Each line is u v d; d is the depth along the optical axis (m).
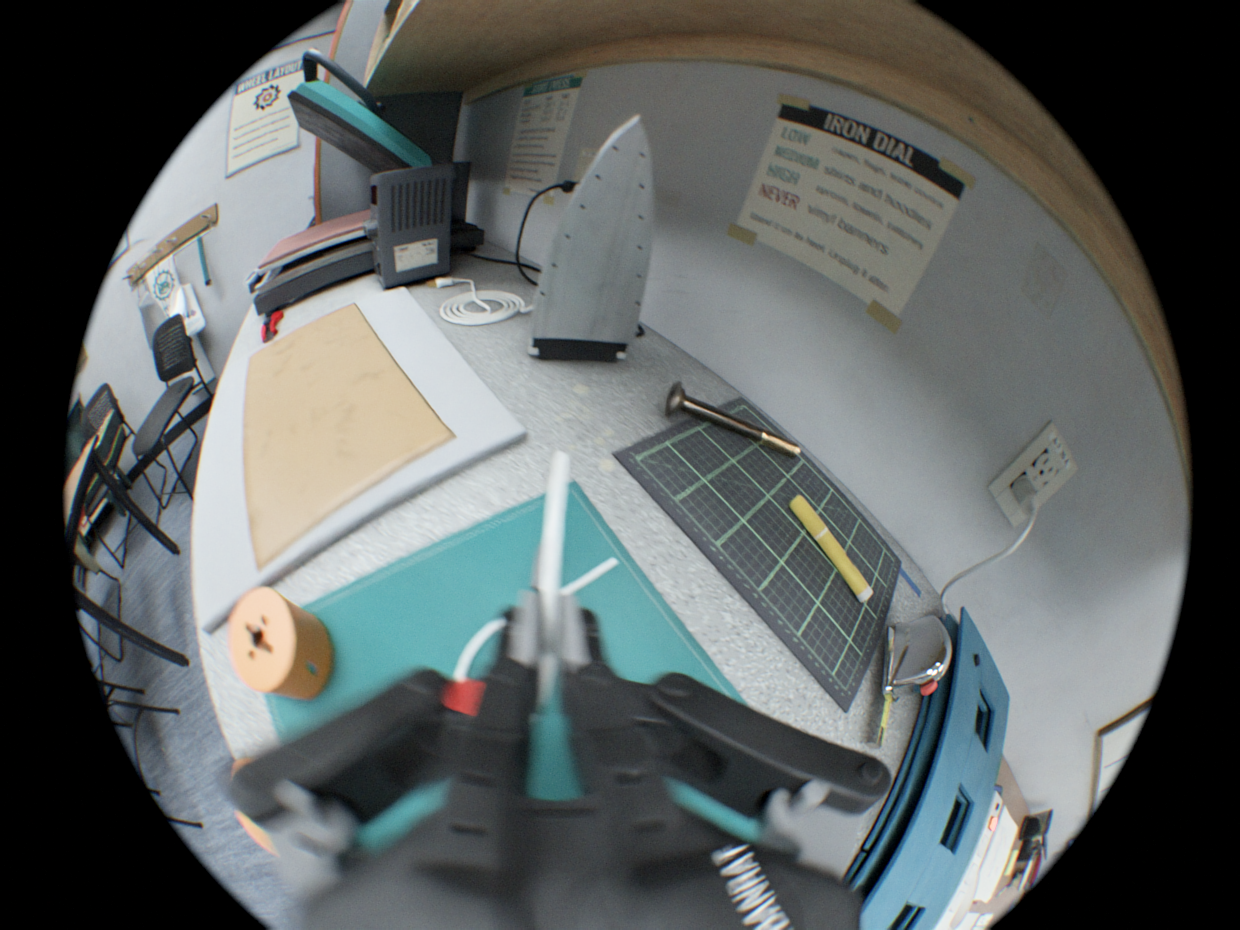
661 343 0.436
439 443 0.227
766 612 0.223
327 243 0.291
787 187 0.224
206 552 0.100
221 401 0.169
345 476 0.185
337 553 0.165
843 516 0.314
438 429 0.234
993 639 0.228
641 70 0.193
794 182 0.215
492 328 0.364
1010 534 0.195
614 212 0.218
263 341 0.243
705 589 0.227
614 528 0.239
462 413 0.252
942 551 0.279
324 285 0.354
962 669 0.177
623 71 0.204
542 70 0.232
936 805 0.091
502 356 0.331
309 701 0.103
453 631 0.165
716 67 0.149
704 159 0.258
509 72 0.255
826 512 0.309
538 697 0.073
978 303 0.148
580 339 0.325
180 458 0.580
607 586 0.210
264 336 0.242
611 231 0.233
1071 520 0.115
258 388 0.197
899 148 0.110
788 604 0.231
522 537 0.214
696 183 0.287
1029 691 0.160
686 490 0.274
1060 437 0.114
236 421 0.168
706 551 0.243
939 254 0.155
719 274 0.346
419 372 0.270
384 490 0.192
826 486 0.336
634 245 0.249
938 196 0.117
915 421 0.260
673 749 0.062
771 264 0.295
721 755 0.062
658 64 0.175
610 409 0.318
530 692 0.059
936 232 0.143
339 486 0.179
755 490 0.297
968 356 0.183
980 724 0.167
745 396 0.408
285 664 0.083
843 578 0.261
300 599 0.136
